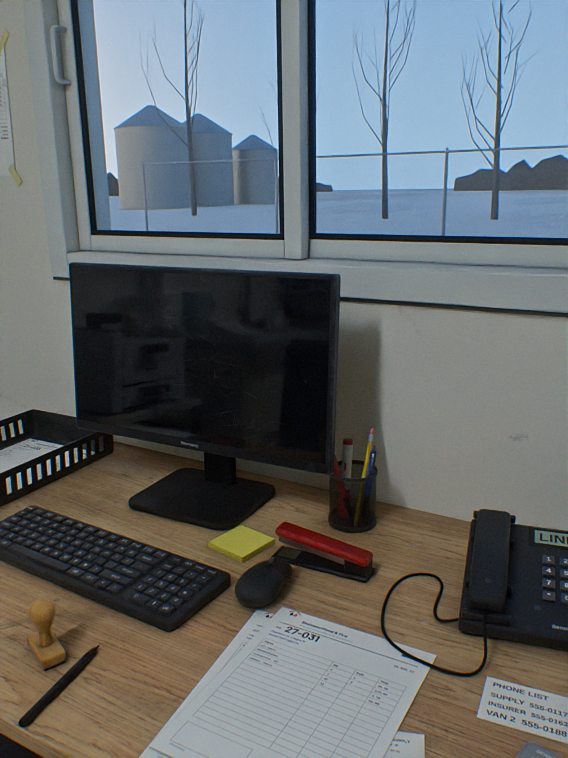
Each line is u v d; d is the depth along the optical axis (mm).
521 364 1071
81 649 863
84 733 729
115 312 1243
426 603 946
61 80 1402
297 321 1075
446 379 1140
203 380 1179
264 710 754
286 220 1245
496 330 1078
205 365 1171
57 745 714
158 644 870
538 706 754
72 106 1440
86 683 803
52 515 1167
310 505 1244
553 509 1100
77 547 1071
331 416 1079
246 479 1330
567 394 1046
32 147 1498
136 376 1246
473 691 780
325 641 868
